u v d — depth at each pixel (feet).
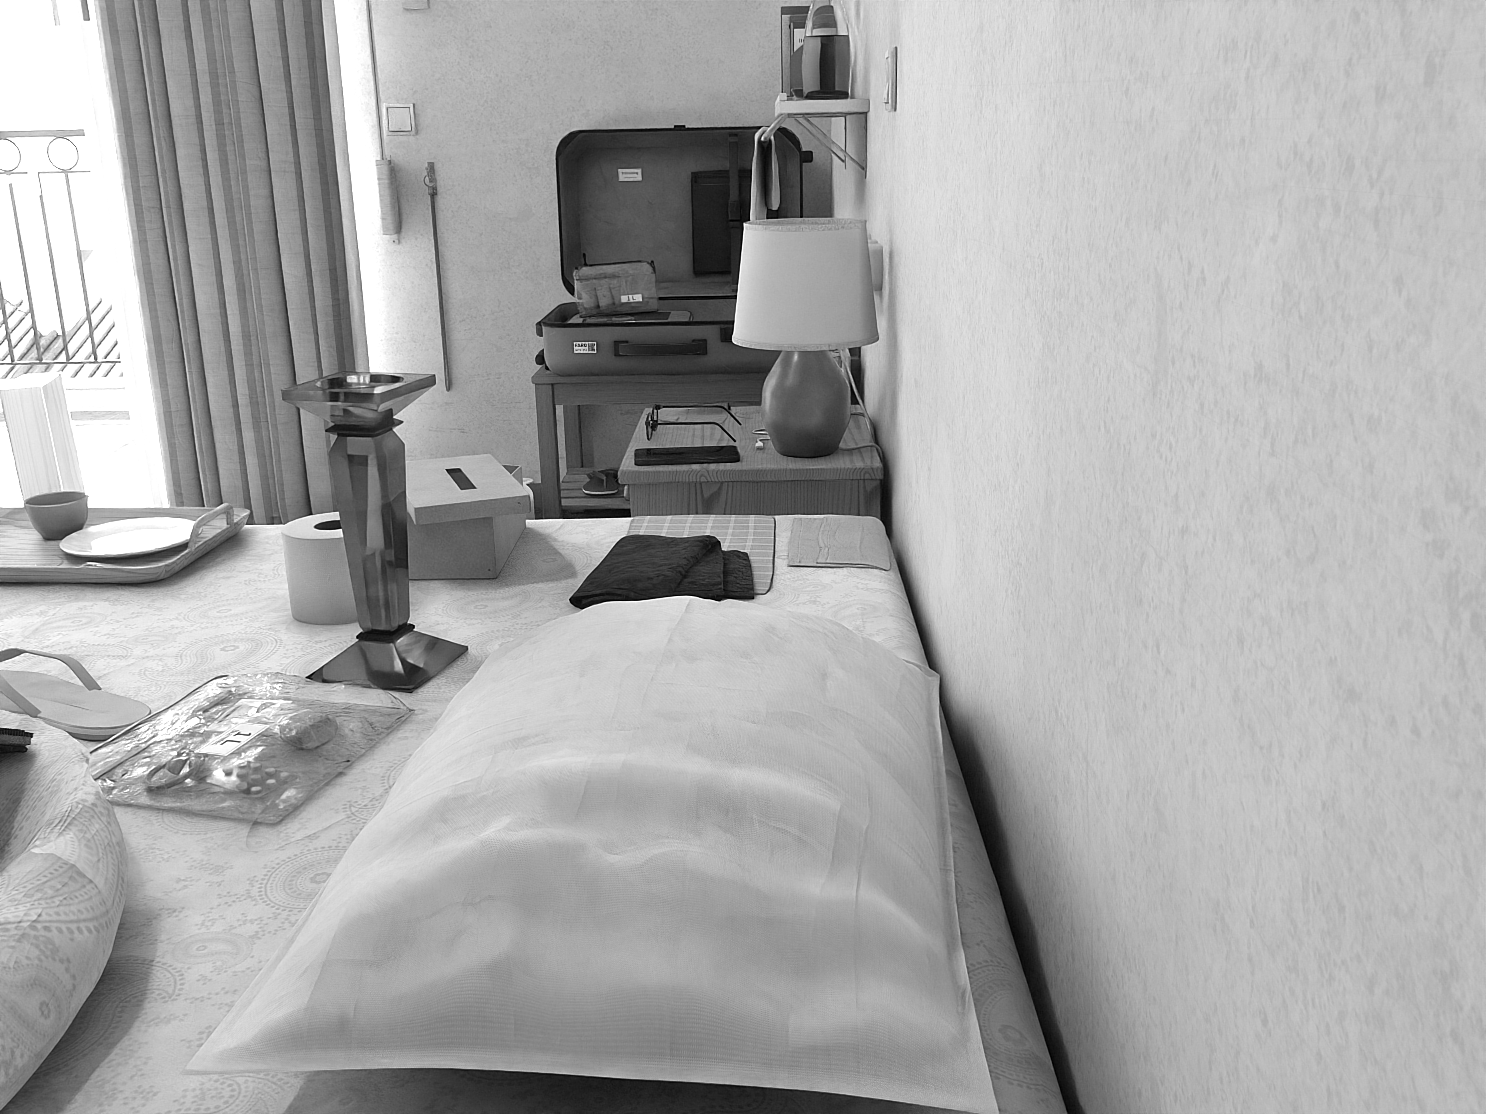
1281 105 1.549
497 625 4.848
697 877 2.371
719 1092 2.462
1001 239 3.384
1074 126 2.576
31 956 2.533
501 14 11.402
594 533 5.937
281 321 10.865
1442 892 1.203
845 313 6.141
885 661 3.566
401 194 11.848
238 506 11.254
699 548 5.256
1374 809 1.336
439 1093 2.482
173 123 10.391
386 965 2.378
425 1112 2.434
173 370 10.929
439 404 12.392
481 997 2.299
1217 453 1.786
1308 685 1.495
